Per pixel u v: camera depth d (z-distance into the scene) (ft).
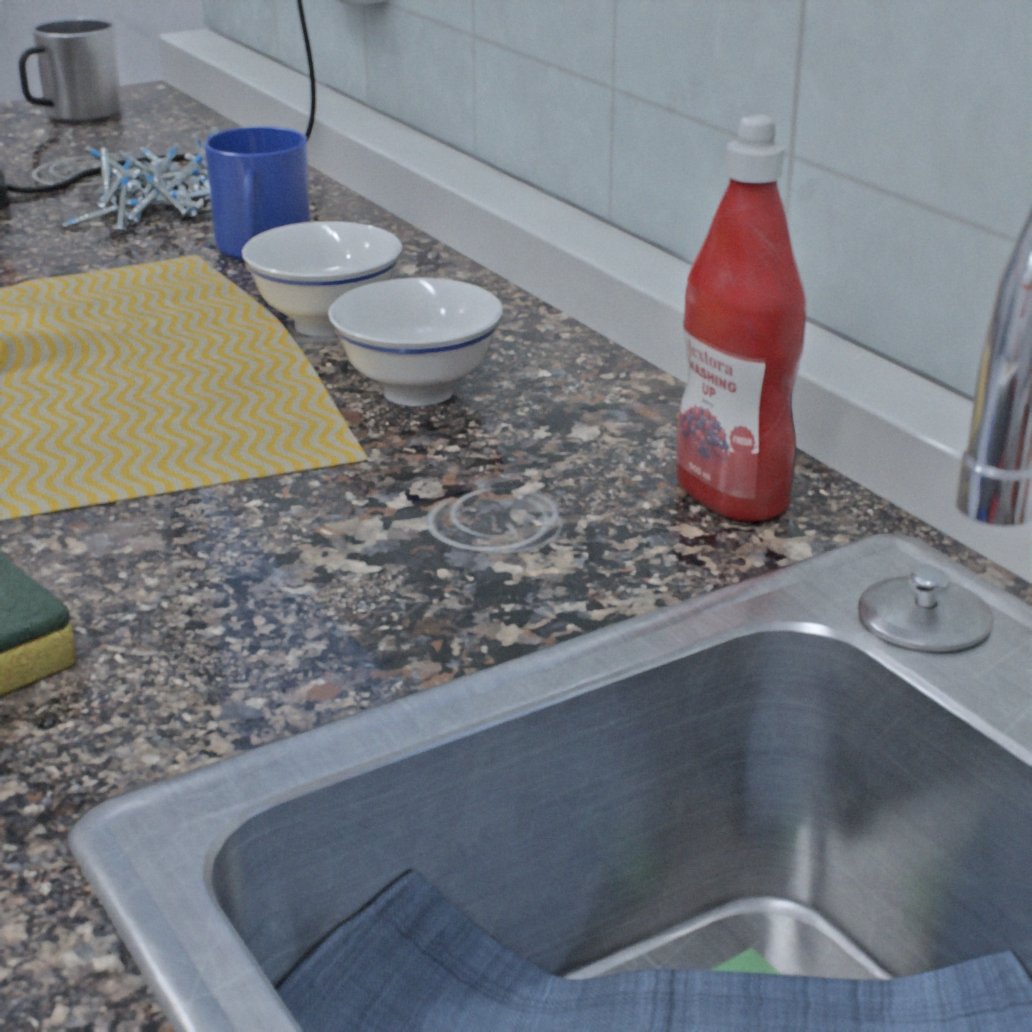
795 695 2.830
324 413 3.520
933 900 2.702
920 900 2.730
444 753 2.512
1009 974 2.567
